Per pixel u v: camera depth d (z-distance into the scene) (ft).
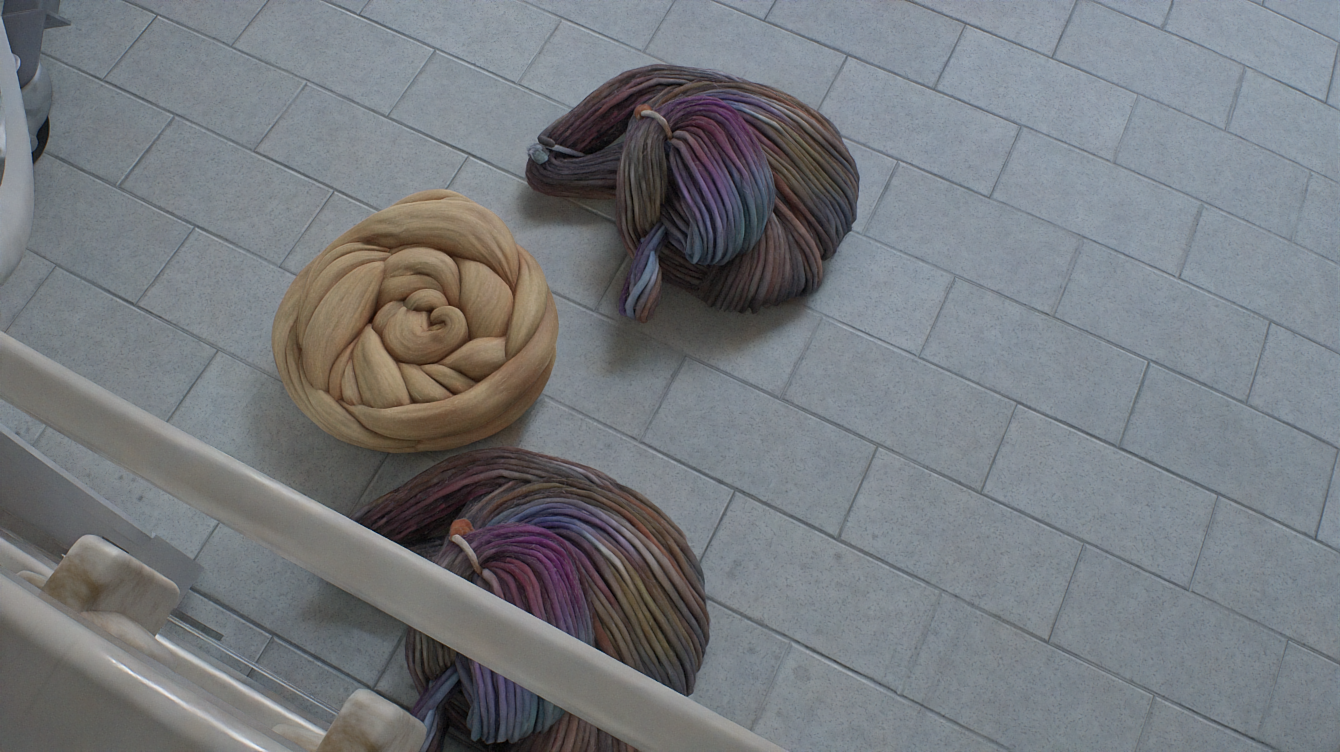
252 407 3.494
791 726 3.129
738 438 3.465
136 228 3.743
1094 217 3.788
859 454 3.447
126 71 3.999
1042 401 3.522
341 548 1.031
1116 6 4.152
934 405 3.513
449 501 3.224
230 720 0.473
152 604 0.778
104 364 3.547
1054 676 3.187
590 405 3.504
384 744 0.673
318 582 3.279
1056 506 3.387
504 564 2.939
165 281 3.665
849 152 3.884
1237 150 3.904
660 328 3.612
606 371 3.551
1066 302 3.660
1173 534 3.354
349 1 4.128
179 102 3.946
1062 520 3.370
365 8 4.115
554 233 3.749
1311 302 3.669
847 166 3.680
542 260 3.708
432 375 3.227
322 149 3.872
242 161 3.850
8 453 2.204
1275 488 3.412
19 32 3.638
